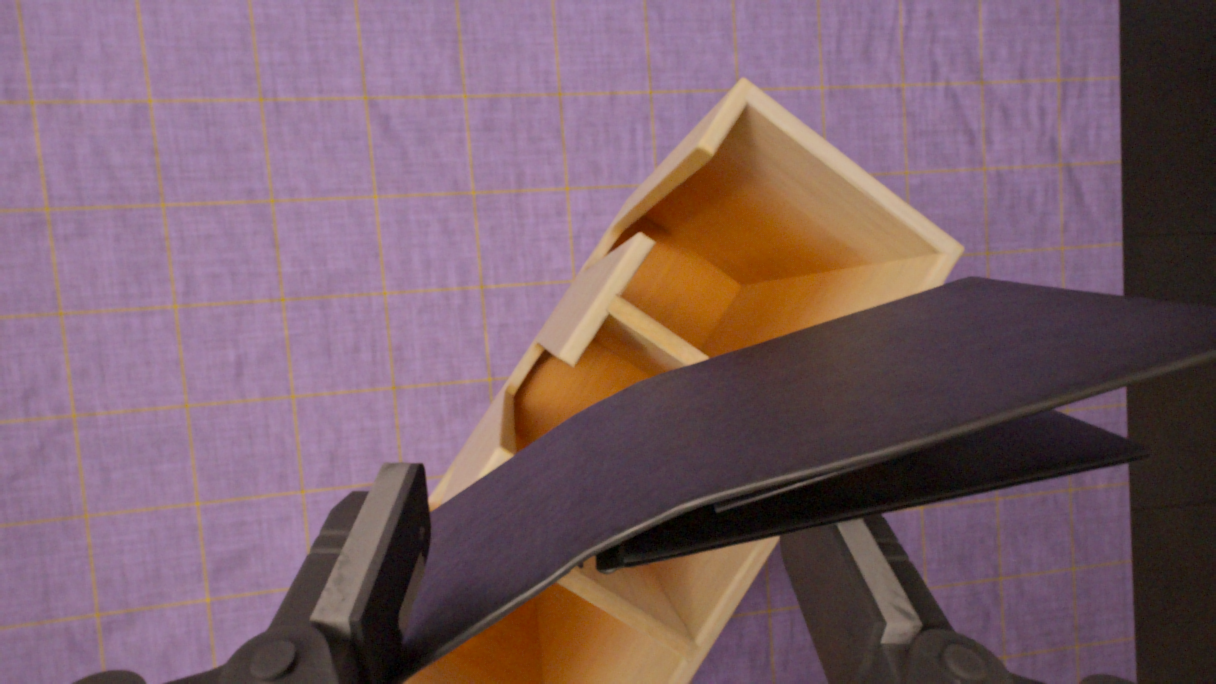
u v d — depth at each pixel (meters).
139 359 0.453
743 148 0.291
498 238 0.486
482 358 0.489
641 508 0.100
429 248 0.479
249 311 0.462
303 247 0.466
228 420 0.464
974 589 0.561
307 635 0.082
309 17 0.459
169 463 0.459
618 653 0.316
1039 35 0.545
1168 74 1.373
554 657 0.389
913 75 0.530
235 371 0.463
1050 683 0.577
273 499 0.471
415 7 0.469
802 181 0.286
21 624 0.451
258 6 0.454
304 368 0.470
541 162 0.488
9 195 0.437
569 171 0.492
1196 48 1.380
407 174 0.474
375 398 0.478
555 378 0.484
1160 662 1.441
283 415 0.469
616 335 0.328
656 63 0.498
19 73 0.434
